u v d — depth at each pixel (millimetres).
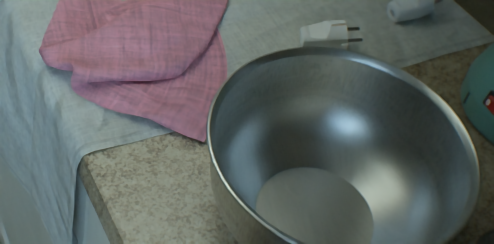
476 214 767
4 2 969
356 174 787
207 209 759
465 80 872
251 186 771
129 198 764
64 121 832
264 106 791
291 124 805
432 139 737
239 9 972
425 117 740
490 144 836
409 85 743
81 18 938
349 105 795
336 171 794
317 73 780
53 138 869
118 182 777
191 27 916
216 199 695
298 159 800
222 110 726
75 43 881
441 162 725
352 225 749
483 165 814
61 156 854
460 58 933
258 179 779
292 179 786
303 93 796
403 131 768
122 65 857
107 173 784
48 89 865
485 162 817
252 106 782
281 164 795
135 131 824
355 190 780
